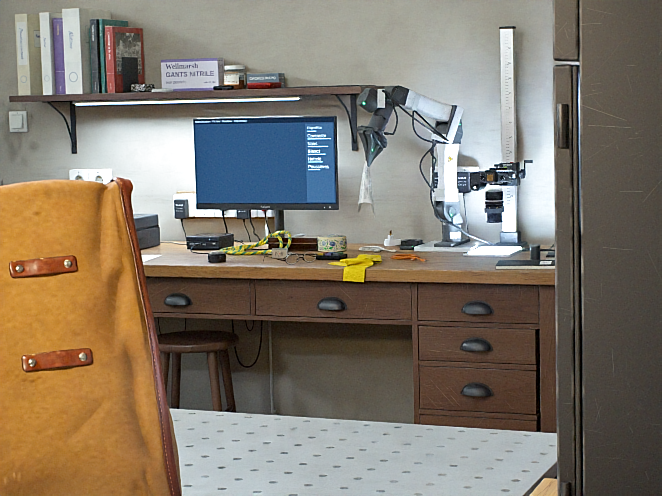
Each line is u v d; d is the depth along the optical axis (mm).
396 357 5344
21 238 1319
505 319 4454
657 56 1187
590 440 1240
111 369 1324
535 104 5067
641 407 1222
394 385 5358
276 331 5499
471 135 5158
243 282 4744
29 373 1295
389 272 4523
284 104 5391
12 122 5782
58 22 5408
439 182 5004
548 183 5081
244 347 5552
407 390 5342
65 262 1324
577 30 1208
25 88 5481
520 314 4436
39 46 5530
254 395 5559
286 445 2178
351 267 4566
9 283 1307
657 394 1217
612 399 1230
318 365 5454
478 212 5179
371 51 5253
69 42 5389
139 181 5632
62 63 5421
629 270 1214
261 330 5487
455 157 4992
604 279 1222
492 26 5091
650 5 1185
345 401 5432
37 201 1333
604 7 1198
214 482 1980
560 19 1211
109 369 1323
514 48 5000
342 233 5365
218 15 5444
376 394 5386
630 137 1202
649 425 1222
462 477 1972
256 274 4679
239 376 5572
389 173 5278
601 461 1239
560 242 1231
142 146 5611
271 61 5390
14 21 5748
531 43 5050
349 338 5400
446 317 4518
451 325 4514
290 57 5363
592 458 1241
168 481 1333
